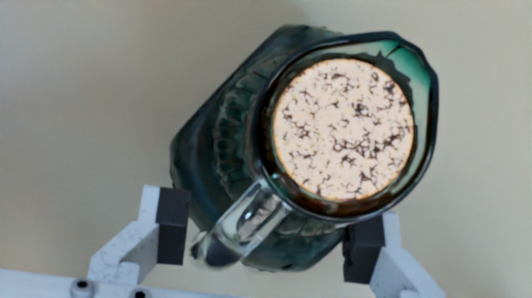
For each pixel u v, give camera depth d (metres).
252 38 0.381
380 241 0.261
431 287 0.248
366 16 0.385
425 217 0.384
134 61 0.377
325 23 0.384
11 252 0.370
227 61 0.380
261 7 0.382
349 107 0.195
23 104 0.373
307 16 0.383
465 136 0.387
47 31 0.375
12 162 0.371
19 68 0.373
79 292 0.217
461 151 0.386
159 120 0.377
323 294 0.379
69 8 0.376
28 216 0.371
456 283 0.384
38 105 0.373
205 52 0.380
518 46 0.390
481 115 0.387
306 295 0.379
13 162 0.372
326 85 0.195
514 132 0.388
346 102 0.195
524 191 0.388
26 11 0.374
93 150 0.374
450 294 0.383
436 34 0.387
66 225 0.372
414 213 0.383
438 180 0.385
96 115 0.375
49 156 0.373
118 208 0.374
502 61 0.389
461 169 0.386
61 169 0.373
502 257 0.386
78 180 0.373
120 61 0.377
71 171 0.373
